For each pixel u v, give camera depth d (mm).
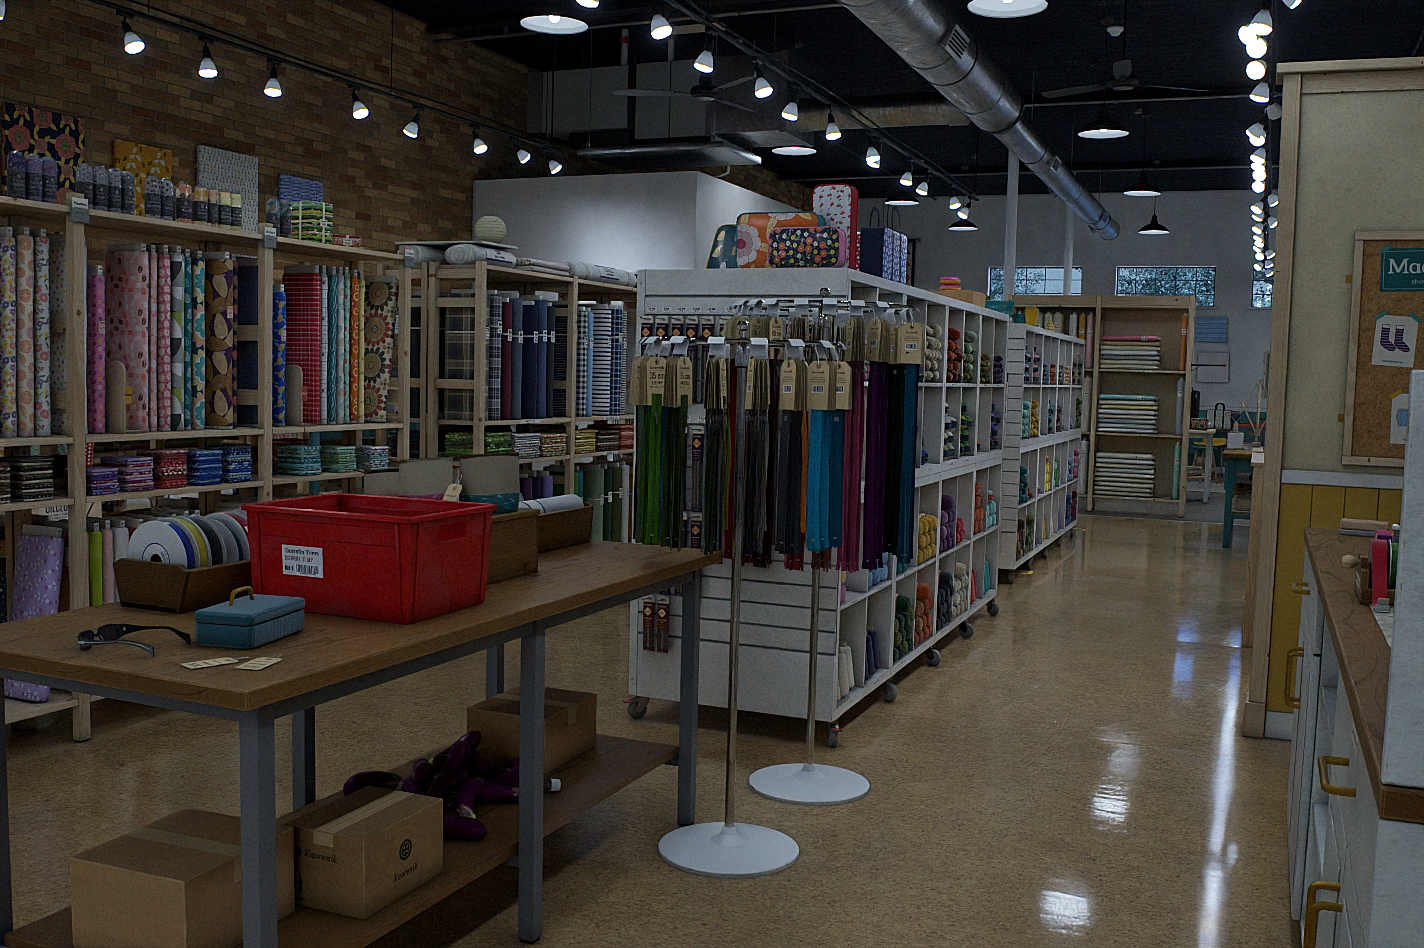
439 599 2559
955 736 4610
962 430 6197
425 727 4543
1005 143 11070
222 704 1950
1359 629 2018
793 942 2889
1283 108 4502
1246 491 10701
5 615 4386
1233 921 3042
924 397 5656
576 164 13329
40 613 4133
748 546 3118
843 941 2900
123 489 4386
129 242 8132
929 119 10104
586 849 3425
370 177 10301
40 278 4061
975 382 6287
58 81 7560
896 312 4045
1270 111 7413
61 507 7290
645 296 4570
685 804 3610
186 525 2559
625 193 11034
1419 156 4360
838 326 4163
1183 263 19094
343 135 9968
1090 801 3918
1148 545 10252
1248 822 3748
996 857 3438
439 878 2641
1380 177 4413
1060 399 9666
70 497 4148
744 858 3335
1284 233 4529
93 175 4168
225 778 3908
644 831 3573
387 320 5702
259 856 2022
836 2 9560
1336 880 1687
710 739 4498
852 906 3097
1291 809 3230
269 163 9245
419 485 2989
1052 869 3359
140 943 2201
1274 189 18528
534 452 6599
